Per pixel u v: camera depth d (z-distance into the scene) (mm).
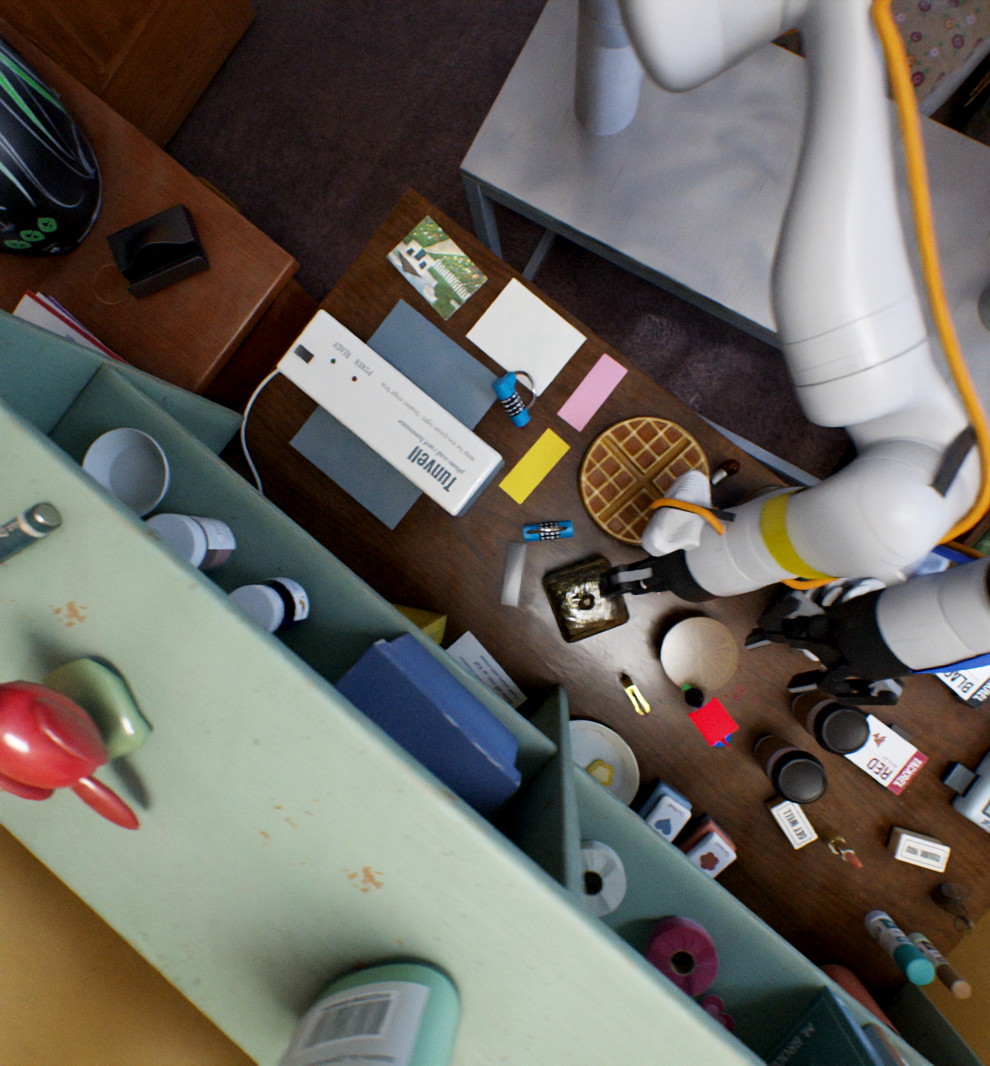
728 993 538
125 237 812
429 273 841
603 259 1572
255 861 302
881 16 256
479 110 1602
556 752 554
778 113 804
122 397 590
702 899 540
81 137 804
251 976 302
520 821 494
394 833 295
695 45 288
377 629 567
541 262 1395
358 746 297
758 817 801
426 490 774
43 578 312
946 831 780
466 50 1605
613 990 285
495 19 1598
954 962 1029
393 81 1623
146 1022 312
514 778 453
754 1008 536
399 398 776
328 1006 272
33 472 312
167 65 1531
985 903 775
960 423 338
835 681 546
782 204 804
